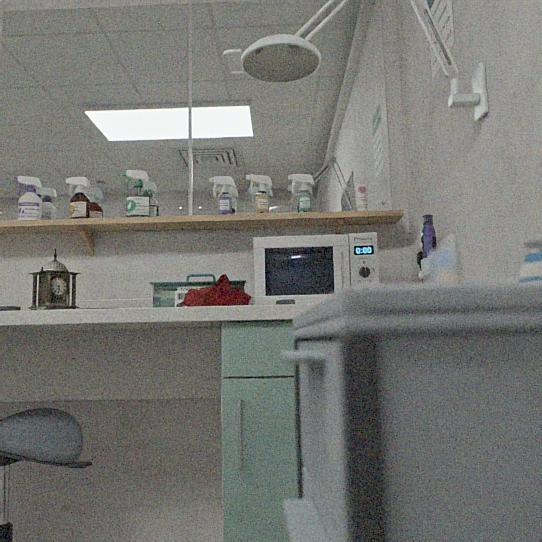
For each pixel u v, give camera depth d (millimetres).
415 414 335
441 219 1592
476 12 1275
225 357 1403
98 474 1919
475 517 327
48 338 1928
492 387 338
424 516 327
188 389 1889
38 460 1407
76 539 1892
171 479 1909
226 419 1382
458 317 336
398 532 325
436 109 1613
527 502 329
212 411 1935
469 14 1321
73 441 1526
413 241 1932
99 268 2017
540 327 337
